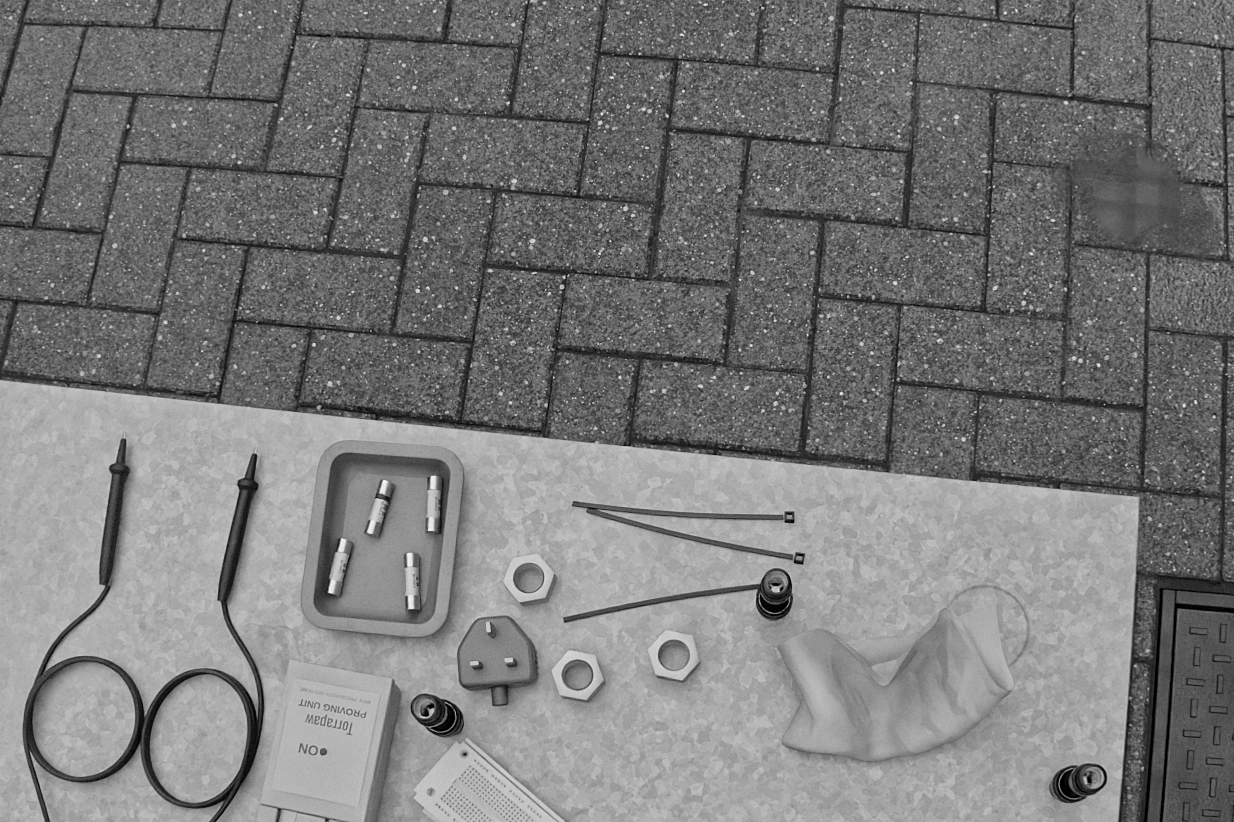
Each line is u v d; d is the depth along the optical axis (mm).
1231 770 1809
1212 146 2028
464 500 1135
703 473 1129
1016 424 1944
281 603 1122
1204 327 1962
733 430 1964
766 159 2063
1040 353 1967
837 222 2034
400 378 2010
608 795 1071
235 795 1086
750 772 1069
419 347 2020
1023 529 1103
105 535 1132
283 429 1158
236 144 2118
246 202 2093
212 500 1147
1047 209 2018
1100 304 1979
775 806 1062
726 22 2121
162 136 2130
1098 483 1918
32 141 2144
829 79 2087
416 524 1128
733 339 1998
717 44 2112
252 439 1158
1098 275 1989
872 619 1093
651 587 1109
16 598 1136
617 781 1073
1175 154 2028
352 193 2087
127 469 1147
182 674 1101
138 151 2126
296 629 1117
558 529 1125
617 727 1084
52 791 1094
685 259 2030
